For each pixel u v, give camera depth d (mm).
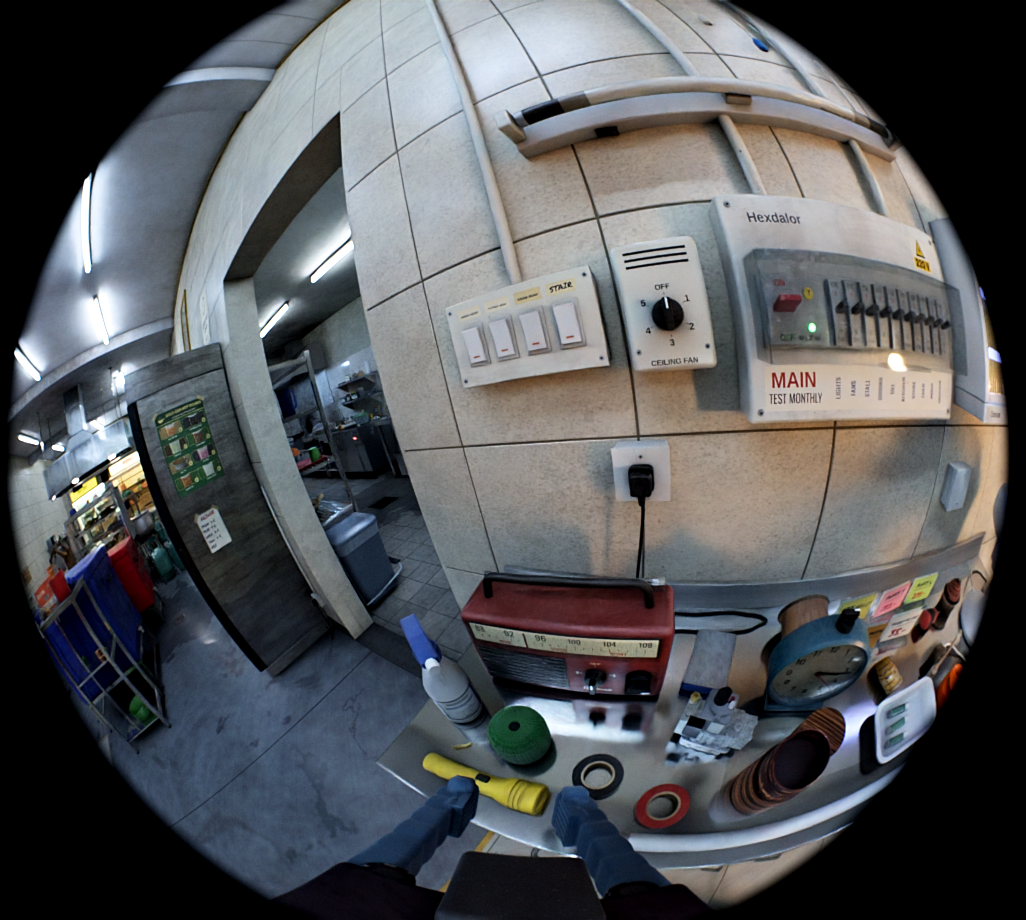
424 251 452
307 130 427
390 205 441
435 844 58
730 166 205
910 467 184
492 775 262
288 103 394
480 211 385
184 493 955
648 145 243
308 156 503
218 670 1170
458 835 76
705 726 208
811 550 327
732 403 336
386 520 3130
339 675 1289
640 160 260
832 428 267
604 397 419
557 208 340
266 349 4924
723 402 342
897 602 173
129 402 663
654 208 286
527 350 400
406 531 2814
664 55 129
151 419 790
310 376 1783
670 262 265
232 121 484
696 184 243
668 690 325
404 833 56
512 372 424
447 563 730
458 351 450
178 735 506
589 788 212
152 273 1213
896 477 207
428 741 321
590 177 300
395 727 991
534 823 186
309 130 425
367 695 1167
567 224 346
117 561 1147
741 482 363
